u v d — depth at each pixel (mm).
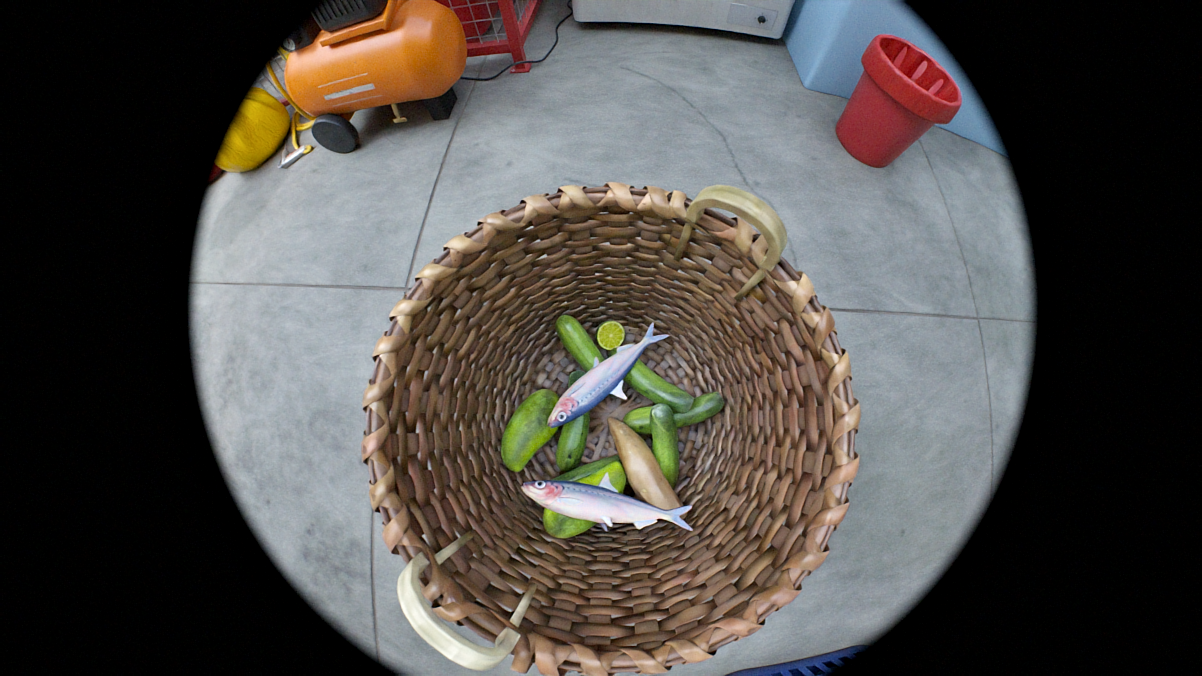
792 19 847
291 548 490
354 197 747
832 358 299
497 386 541
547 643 228
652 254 456
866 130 682
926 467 538
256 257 705
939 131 834
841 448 277
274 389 598
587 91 835
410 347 342
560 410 494
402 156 782
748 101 826
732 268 400
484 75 872
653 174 745
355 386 604
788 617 466
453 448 411
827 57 732
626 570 388
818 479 299
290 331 640
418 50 561
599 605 312
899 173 762
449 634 180
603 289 564
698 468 541
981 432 549
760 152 768
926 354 611
